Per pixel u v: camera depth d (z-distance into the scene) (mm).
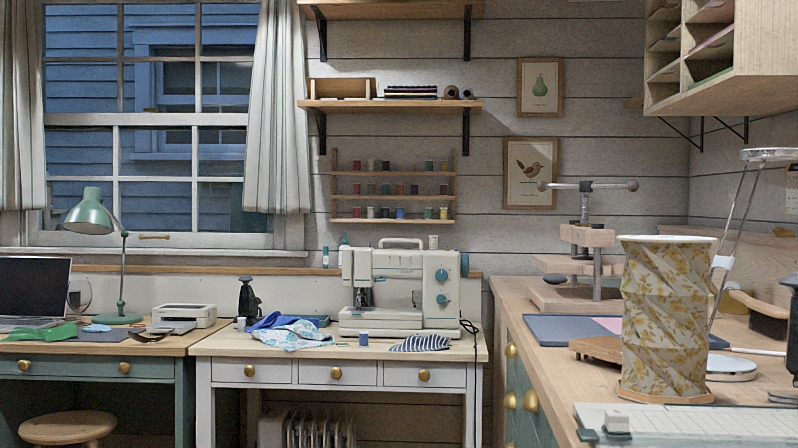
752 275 1908
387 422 2865
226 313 2808
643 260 1055
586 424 887
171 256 2884
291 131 2735
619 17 2759
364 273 2432
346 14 2738
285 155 2733
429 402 2852
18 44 2799
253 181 2834
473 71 2799
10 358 2304
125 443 2934
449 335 2391
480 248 2819
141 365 2279
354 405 2870
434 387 2225
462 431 2813
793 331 1044
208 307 2594
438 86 2809
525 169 2791
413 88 2606
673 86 2061
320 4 2601
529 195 2793
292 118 2741
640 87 2762
